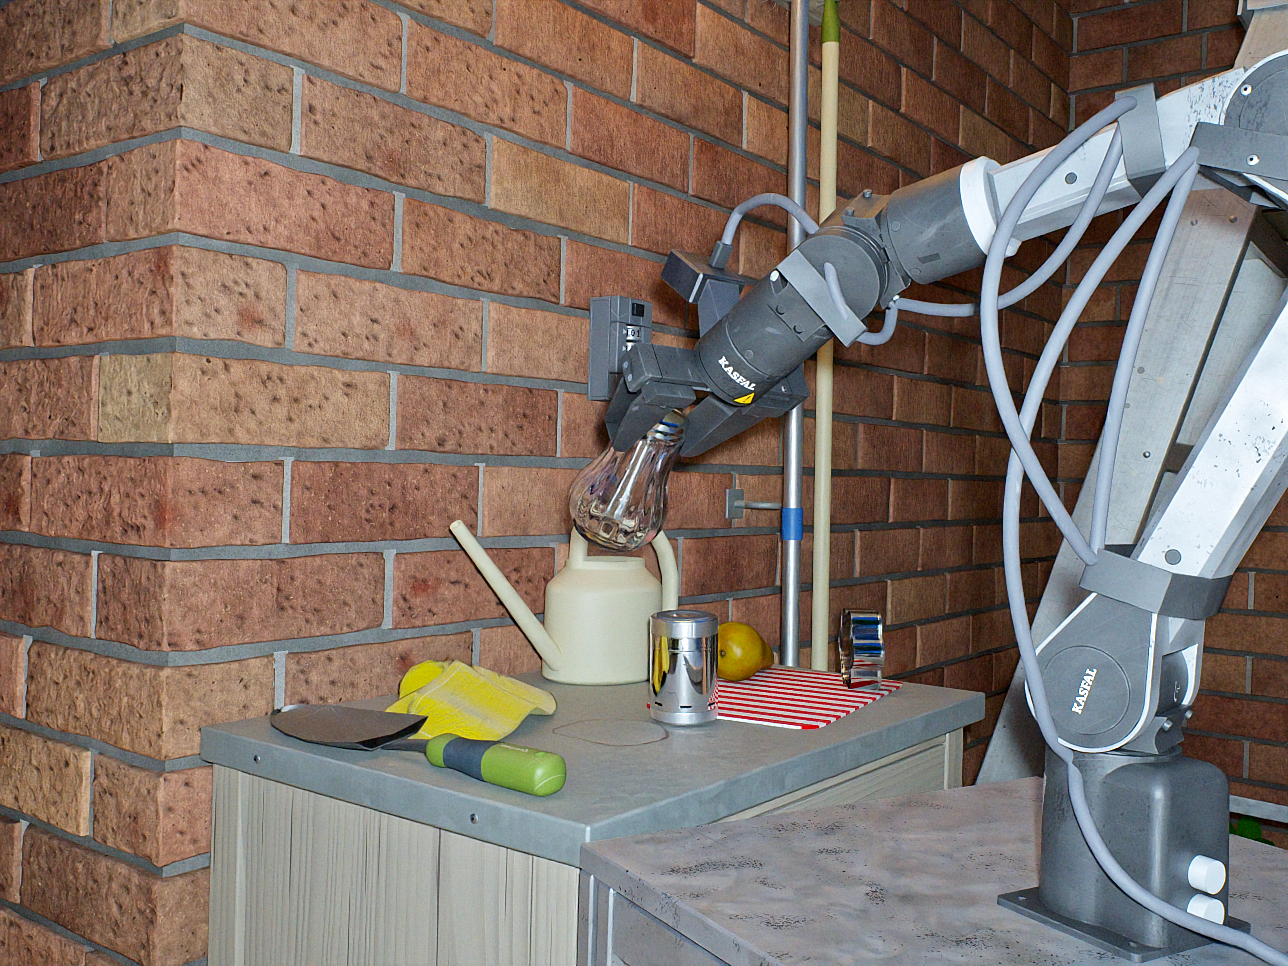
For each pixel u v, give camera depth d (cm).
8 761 113.4
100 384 104.0
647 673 127.0
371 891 89.8
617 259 142.8
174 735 98.9
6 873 112.9
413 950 87.0
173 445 99.1
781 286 74.8
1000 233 53.9
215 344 101.7
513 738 98.5
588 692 119.9
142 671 99.9
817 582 172.3
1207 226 144.5
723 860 70.8
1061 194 63.8
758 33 167.8
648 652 127.1
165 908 98.4
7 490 114.3
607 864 70.4
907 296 205.7
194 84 99.0
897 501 204.3
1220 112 58.5
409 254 117.1
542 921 78.5
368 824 90.1
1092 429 265.3
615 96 143.3
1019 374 248.0
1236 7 248.9
